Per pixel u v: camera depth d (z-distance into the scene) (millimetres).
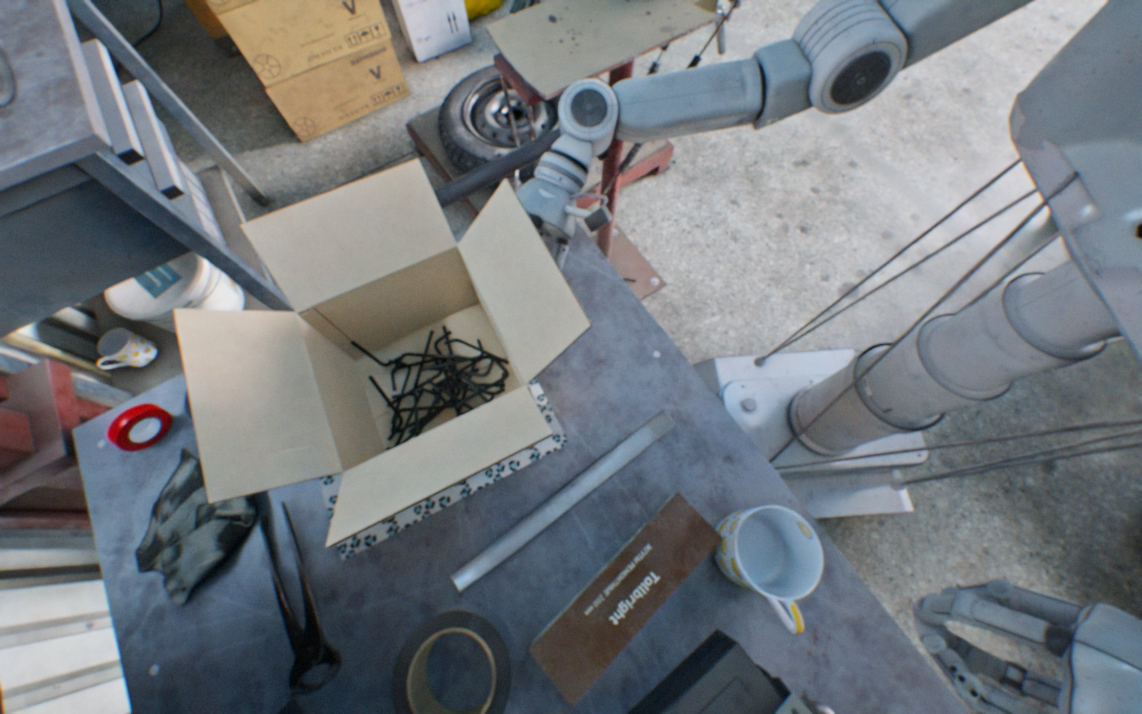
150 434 547
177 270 1145
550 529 512
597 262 647
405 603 486
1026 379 1399
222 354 395
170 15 2145
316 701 453
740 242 1608
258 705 453
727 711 392
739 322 1487
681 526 470
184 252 961
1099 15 415
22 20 798
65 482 619
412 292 528
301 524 518
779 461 1080
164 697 456
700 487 527
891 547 1223
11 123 701
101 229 839
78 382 1072
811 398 1030
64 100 719
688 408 563
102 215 821
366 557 503
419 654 429
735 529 436
